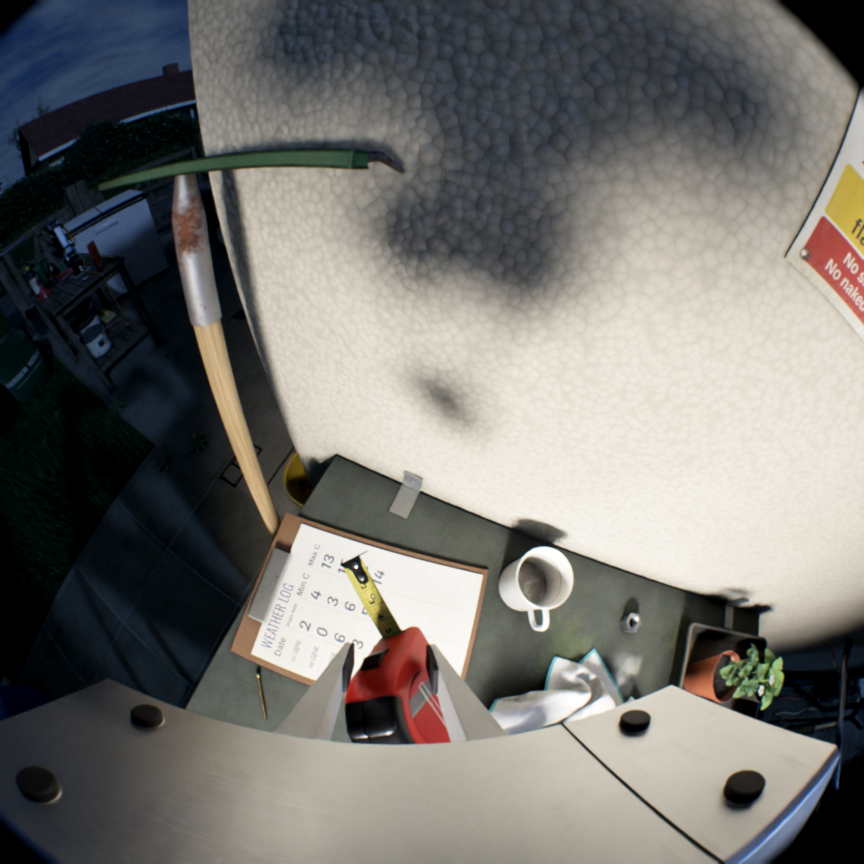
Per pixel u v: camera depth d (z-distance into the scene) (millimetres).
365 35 96
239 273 299
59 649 773
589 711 296
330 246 236
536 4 59
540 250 176
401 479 516
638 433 245
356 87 127
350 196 194
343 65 116
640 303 168
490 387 287
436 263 215
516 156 136
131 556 1148
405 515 487
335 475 518
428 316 255
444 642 379
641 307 169
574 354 222
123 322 1780
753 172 71
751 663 219
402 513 489
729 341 147
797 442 152
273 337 365
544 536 469
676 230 123
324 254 244
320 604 397
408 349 294
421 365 303
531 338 230
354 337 310
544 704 314
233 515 1346
